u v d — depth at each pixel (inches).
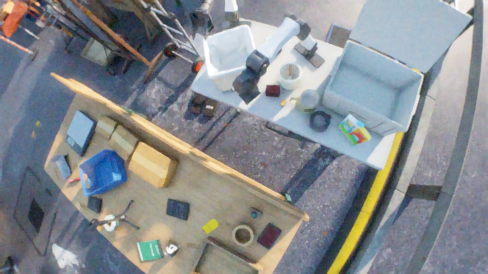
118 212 40.58
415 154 56.75
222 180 37.60
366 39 31.45
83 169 40.60
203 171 38.58
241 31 38.76
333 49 42.16
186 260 36.06
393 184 58.14
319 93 41.05
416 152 56.78
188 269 35.66
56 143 48.41
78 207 43.07
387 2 24.85
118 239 39.48
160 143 41.39
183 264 36.01
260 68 27.43
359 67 38.66
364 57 35.03
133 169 37.20
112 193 41.68
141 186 40.54
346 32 66.92
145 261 37.48
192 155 34.95
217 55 43.17
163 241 37.56
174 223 37.81
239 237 35.16
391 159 60.01
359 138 33.71
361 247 57.42
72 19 59.12
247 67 29.32
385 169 59.89
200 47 82.79
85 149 44.95
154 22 84.14
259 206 35.55
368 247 54.85
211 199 37.34
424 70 29.04
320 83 41.37
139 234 38.76
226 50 42.57
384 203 57.94
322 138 39.37
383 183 59.26
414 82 32.13
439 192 42.87
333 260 58.11
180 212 37.19
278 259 33.22
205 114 75.79
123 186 41.41
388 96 37.94
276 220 34.57
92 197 42.15
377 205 59.14
